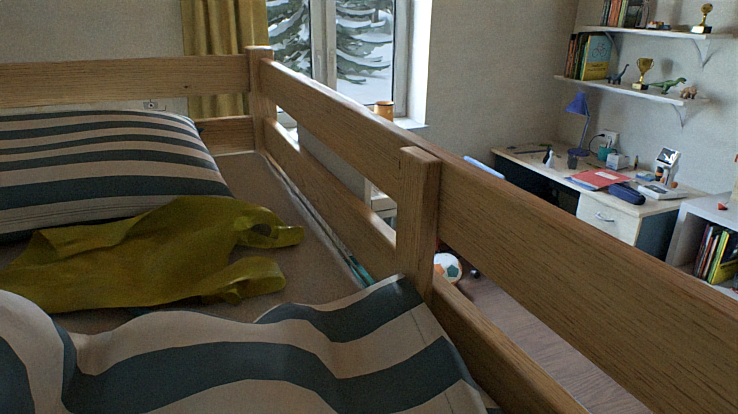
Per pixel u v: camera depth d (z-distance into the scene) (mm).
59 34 2242
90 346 417
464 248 429
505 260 378
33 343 348
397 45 3195
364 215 648
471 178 404
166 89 1053
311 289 619
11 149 760
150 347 371
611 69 3217
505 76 3352
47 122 842
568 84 3566
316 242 734
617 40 3145
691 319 246
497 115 3446
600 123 3361
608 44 3152
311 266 670
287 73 892
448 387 361
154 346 370
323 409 329
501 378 407
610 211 2665
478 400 357
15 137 795
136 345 377
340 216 730
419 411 360
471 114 3351
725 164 2655
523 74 3409
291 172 968
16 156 734
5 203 664
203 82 1078
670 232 2658
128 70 1010
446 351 384
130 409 341
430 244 471
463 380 360
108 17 2295
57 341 369
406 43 3239
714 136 2685
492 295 3046
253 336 372
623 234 2610
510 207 363
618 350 291
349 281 639
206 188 769
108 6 2280
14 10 2145
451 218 442
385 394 377
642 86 2885
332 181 762
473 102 3321
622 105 3182
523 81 3431
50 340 363
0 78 927
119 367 370
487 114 3407
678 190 2678
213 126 1121
